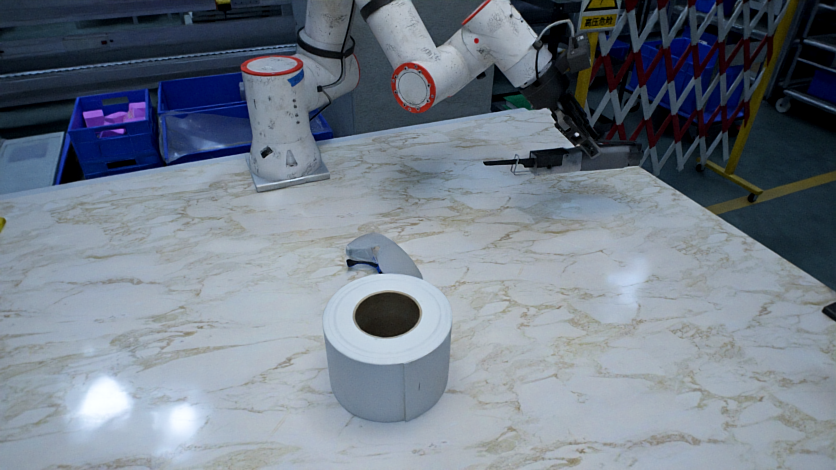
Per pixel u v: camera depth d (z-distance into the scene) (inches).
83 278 32.76
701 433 24.69
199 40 145.85
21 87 114.01
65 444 23.44
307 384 26.58
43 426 24.14
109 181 42.61
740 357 28.62
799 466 23.33
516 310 31.34
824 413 25.68
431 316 24.85
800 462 23.49
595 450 23.89
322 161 44.91
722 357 28.60
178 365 27.35
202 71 127.73
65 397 25.50
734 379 27.37
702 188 105.60
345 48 41.51
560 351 28.76
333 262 34.67
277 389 26.28
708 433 24.69
